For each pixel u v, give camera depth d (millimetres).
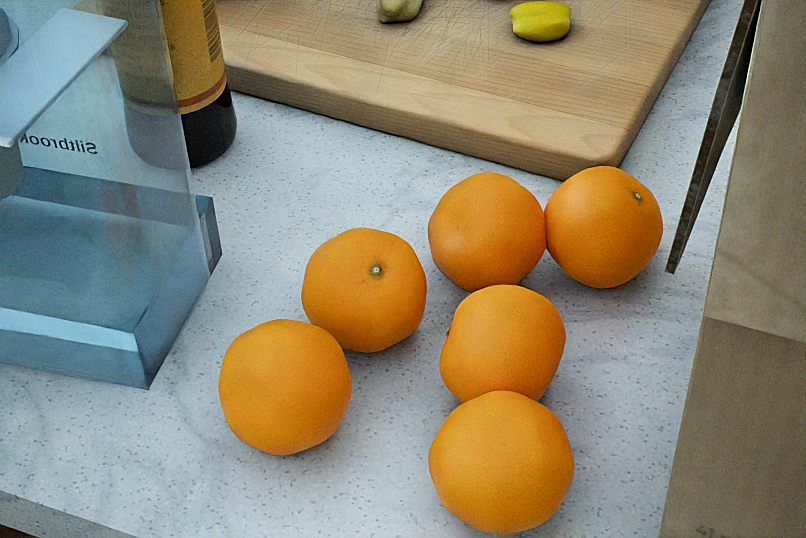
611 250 612
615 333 624
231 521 551
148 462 575
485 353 550
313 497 559
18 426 592
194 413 595
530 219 616
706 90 764
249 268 664
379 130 742
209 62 687
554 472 514
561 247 621
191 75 682
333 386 548
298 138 741
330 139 740
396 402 597
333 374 550
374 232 602
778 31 341
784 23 339
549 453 513
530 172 714
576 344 620
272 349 545
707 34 806
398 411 593
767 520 481
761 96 355
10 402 603
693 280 649
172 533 548
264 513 554
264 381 542
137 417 594
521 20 762
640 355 614
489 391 555
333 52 764
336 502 557
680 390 597
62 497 563
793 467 456
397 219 688
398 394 600
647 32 771
